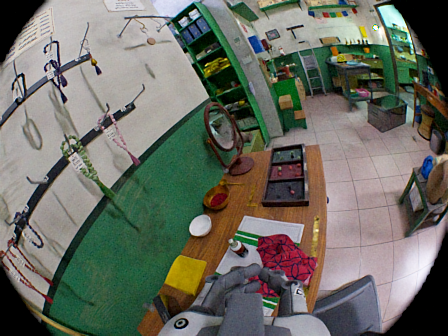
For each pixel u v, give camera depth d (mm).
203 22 1210
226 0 1174
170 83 471
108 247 262
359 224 727
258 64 1609
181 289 319
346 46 1588
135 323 223
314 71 2475
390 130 981
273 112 2018
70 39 144
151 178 399
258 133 1187
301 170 468
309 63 2336
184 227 477
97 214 259
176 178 474
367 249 544
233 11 1274
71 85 198
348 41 1464
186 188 506
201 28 1281
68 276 141
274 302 209
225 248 392
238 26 1300
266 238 354
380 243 486
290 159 538
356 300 254
